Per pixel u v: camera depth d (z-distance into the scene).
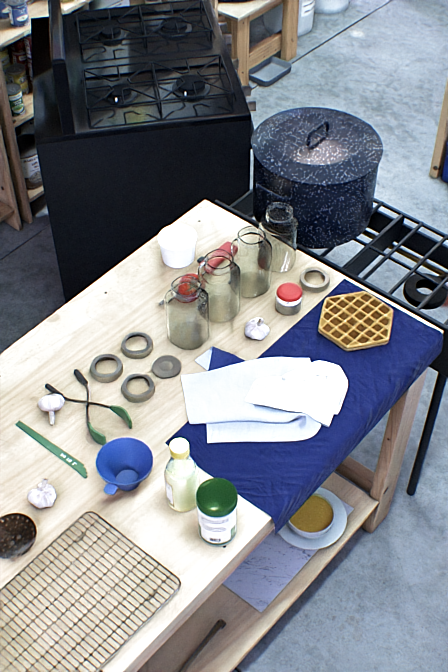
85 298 2.220
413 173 3.901
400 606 2.580
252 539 1.791
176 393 2.025
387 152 4.000
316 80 4.390
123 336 2.137
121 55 2.871
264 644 2.508
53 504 1.835
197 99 2.708
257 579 2.428
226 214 2.423
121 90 2.664
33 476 1.880
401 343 2.118
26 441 1.939
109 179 2.736
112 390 2.031
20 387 2.037
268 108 4.226
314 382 2.011
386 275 3.482
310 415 1.953
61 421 1.974
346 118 2.477
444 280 2.425
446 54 4.576
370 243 2.539
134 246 2.967
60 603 1.689
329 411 1.972
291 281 2.255
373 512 2.651
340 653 2.487
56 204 2.773
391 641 2.508
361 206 2.432
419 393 2.285
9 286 3.452
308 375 2.051
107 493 1.771
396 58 4.539
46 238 3.631
